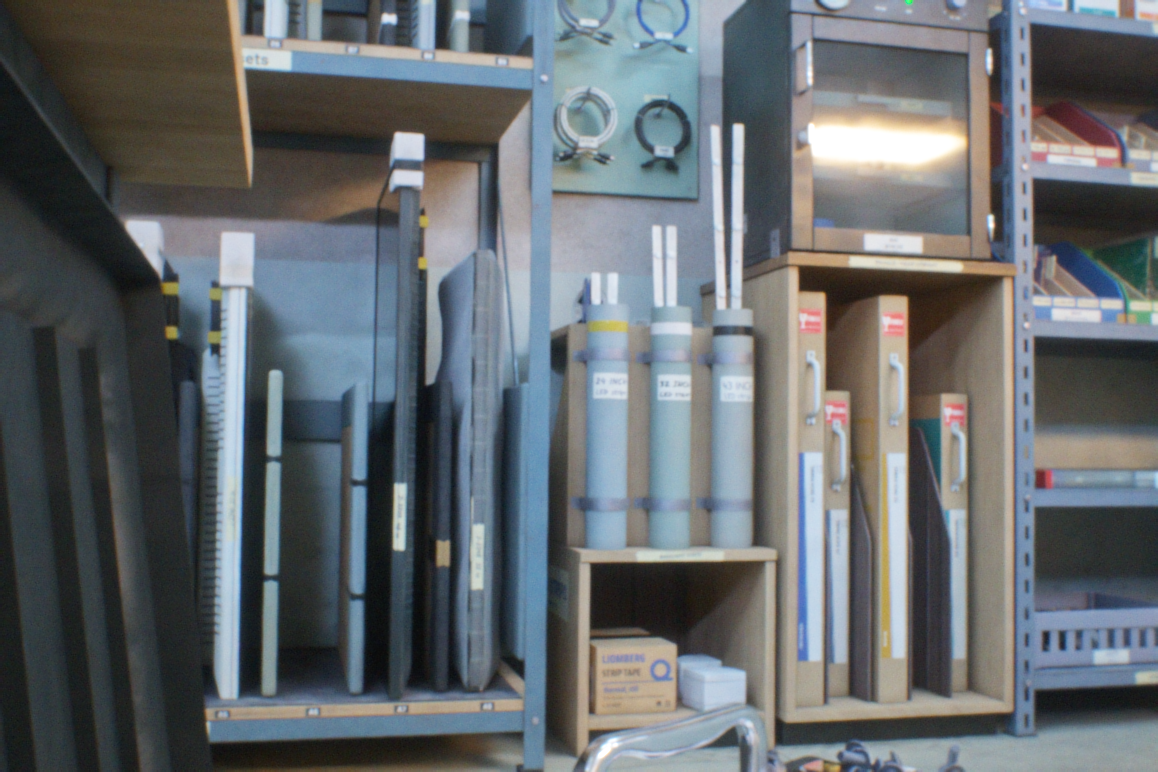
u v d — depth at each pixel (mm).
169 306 2099
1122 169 2482
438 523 2094
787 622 2257
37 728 549
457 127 2514
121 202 2500
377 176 2621
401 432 2045
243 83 758
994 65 2827
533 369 2090
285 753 2183
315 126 2517
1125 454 2999
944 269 2349
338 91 2263
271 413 2039
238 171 916
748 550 2262
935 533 2447
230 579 2010
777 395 2328
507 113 2403
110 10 572
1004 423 2377
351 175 2608
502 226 2571
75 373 763
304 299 2574
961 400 2484
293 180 2580
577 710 2186
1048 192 2712
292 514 2548
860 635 2377
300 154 2586
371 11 2458
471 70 2094
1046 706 2653
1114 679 2423
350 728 1996
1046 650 2486
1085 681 2408
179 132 801
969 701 2357
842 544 2410
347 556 2227
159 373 920
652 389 2300
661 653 2253
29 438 602
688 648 2691
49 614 605
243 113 774
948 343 2587
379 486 2349
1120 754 2230
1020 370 2403
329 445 2571
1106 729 2433
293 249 2574
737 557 2256
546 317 2099
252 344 2546
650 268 2747
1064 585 2944
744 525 2297
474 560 2088
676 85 2761
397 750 2219
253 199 2560
